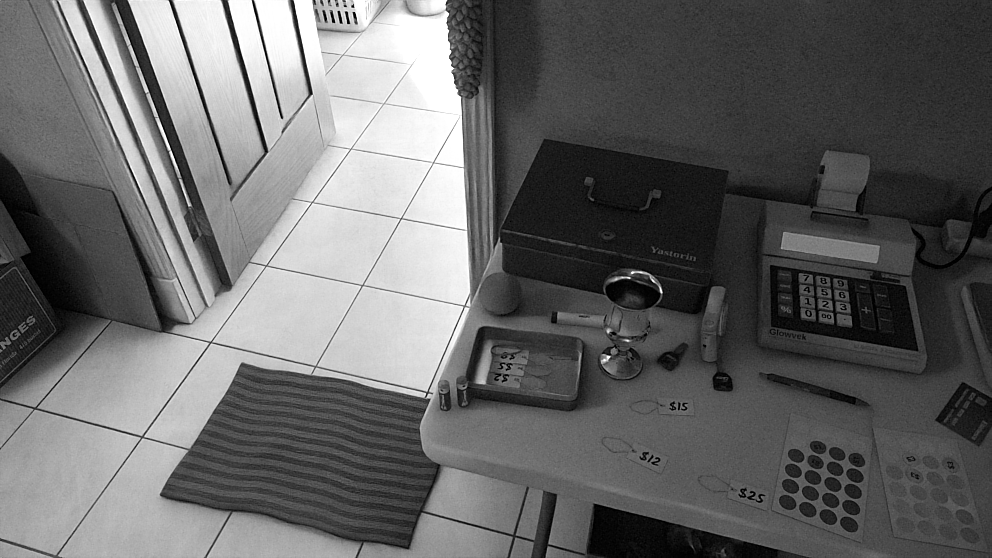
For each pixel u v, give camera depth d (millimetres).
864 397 968
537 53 1233
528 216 1094
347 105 2860
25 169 1833
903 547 824
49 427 1833
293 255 2263
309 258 2253
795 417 946
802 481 882
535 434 934
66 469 1749
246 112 2088
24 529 1644
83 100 1589
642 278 931
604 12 1154
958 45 1044
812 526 843
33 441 1805
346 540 1617
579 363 1009
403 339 2020
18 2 1471
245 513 1664
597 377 996
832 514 852
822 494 870
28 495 1702
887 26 1053
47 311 1991
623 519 1634
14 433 1822
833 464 897
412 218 2380
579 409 960
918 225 1206
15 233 1811
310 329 2050
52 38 1493
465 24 1153
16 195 1919
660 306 1080
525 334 1021
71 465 1756
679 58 1171
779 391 976
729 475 890
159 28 1667
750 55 1136
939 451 908
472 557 1586
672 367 1000
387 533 1616
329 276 2197
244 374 1929
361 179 2528
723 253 1164
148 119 1745
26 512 1672
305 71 2418
